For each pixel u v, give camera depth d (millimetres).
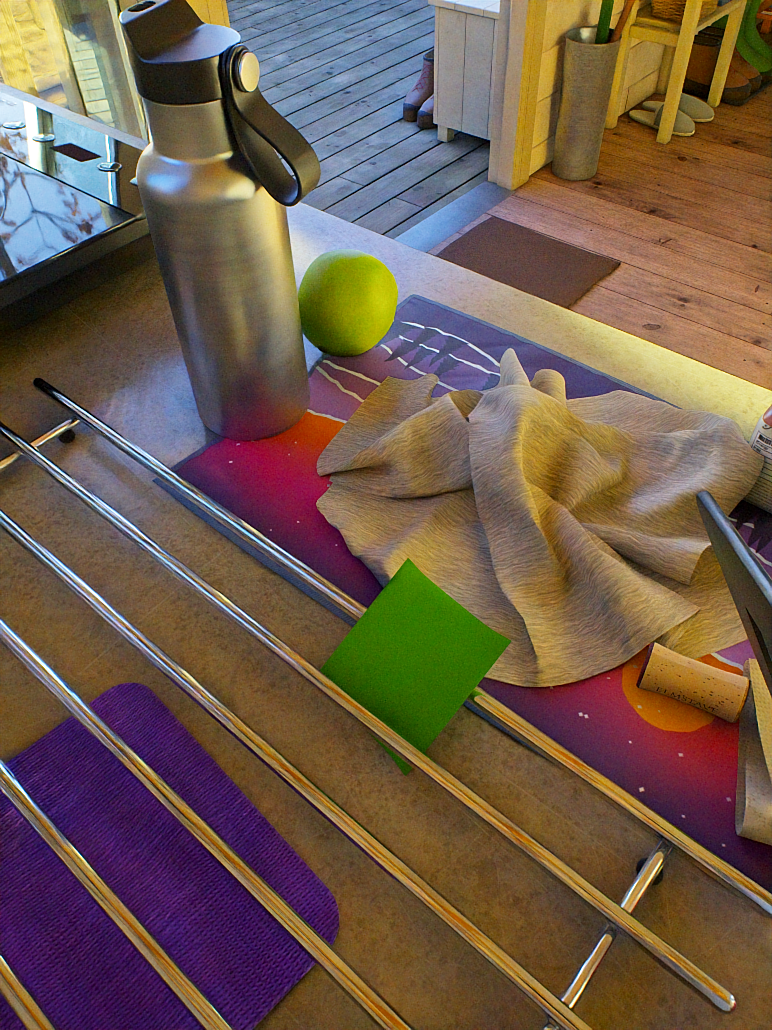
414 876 305
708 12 2633
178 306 434
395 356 552
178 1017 291
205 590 399
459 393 480
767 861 323
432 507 446
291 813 342
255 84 364
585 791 345
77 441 506
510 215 2506
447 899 301
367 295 509
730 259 2300
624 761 353
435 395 525
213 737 367
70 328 589
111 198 587
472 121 2734
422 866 326
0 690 387
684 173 2663
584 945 305
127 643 403
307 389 505
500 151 2543
